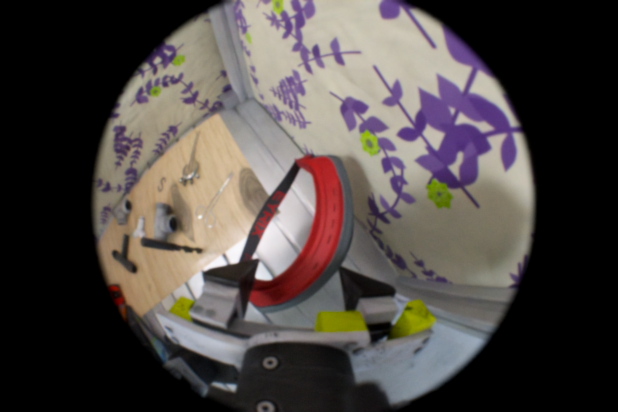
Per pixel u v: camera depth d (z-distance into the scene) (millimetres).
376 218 239
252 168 316
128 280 221
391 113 109
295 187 321
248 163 318
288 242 285
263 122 346
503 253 66
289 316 250
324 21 81
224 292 80
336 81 132
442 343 906
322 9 70
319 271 124
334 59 111
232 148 325
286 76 191
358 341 56
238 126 342
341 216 131
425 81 67
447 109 68
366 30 67
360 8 53
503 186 55
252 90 348
